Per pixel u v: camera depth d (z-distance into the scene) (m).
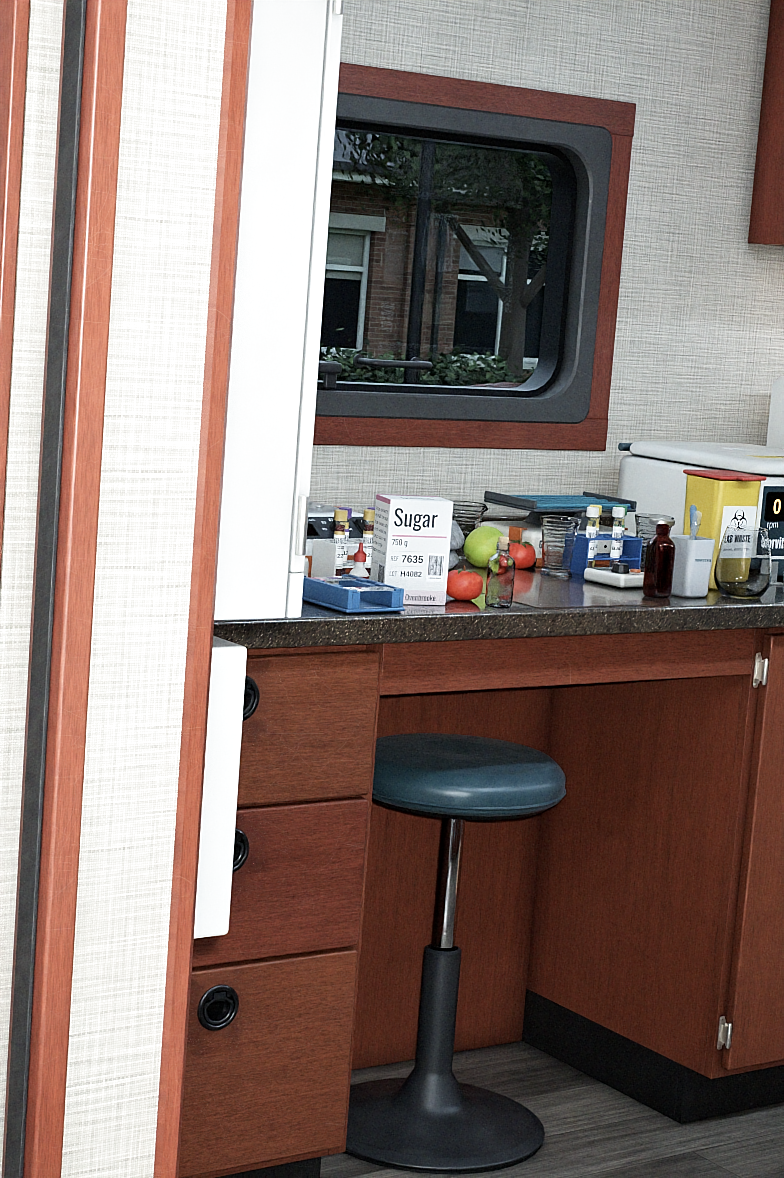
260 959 3.068
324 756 3.058
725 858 3.590
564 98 3.842
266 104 1.564
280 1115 3.112
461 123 3.723
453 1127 3.504
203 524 1.525
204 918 1.642
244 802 2.994
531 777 3.399
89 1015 1.540
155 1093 1.581
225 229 1.499
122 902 1.541
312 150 1.591
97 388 1.409
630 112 3.931
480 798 3.345
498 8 3.740
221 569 1.603
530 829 3.969
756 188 4.122
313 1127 3.148
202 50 1.472
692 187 4.048
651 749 3.732
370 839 3.767
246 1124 3.080
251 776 2.994
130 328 1.474
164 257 1.480
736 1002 3.604
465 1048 3.962
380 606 3.070
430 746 3.526
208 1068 3.029
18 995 1.479
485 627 3.140
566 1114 3.696
